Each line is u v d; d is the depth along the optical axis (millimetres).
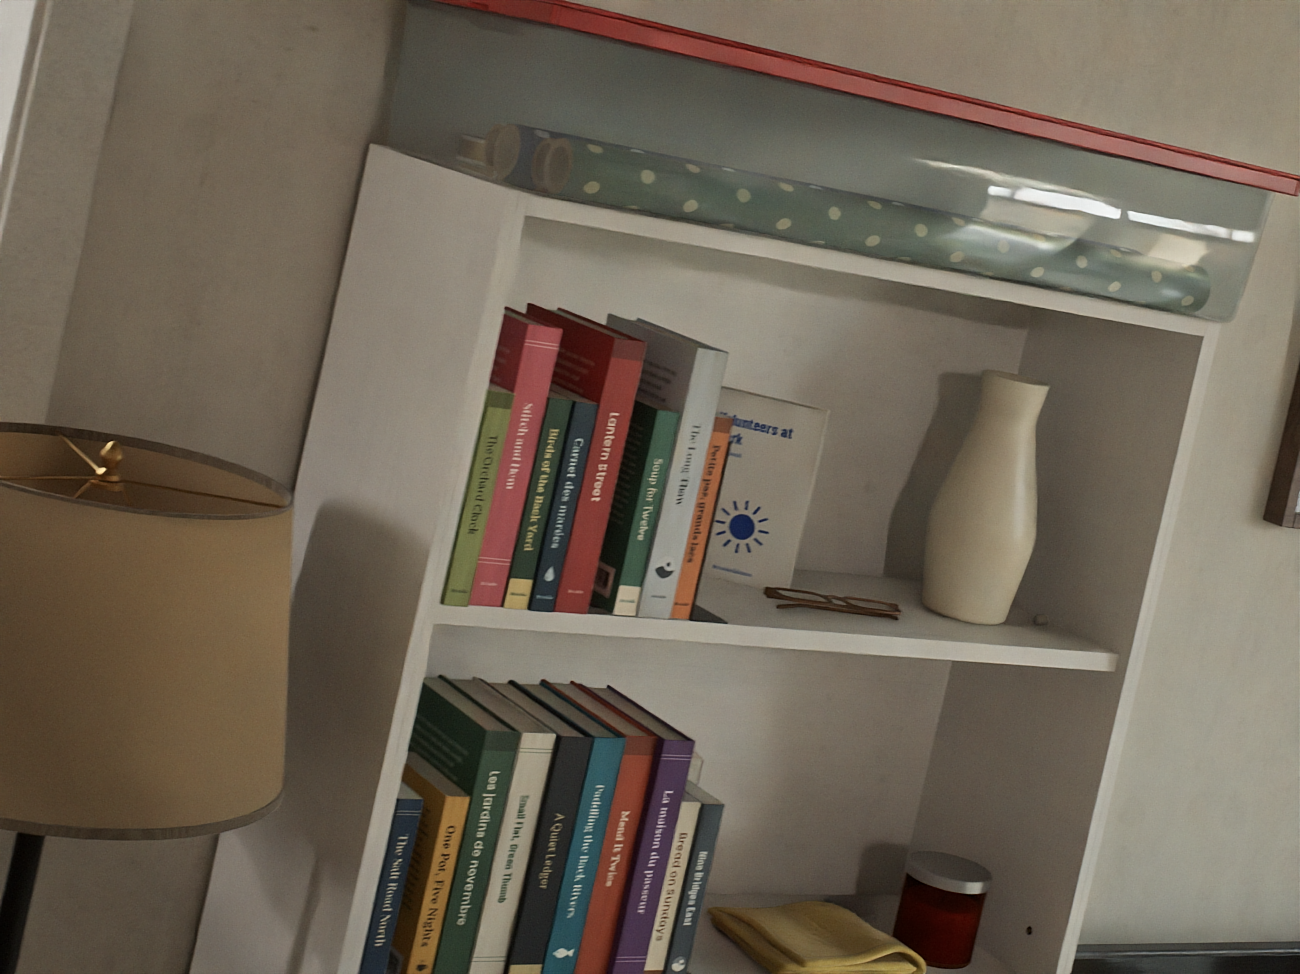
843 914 2424
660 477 2093
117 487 1894
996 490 2401
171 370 2144
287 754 2127
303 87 2170
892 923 2534
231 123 2139
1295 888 3040
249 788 1854
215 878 2207
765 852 2535
